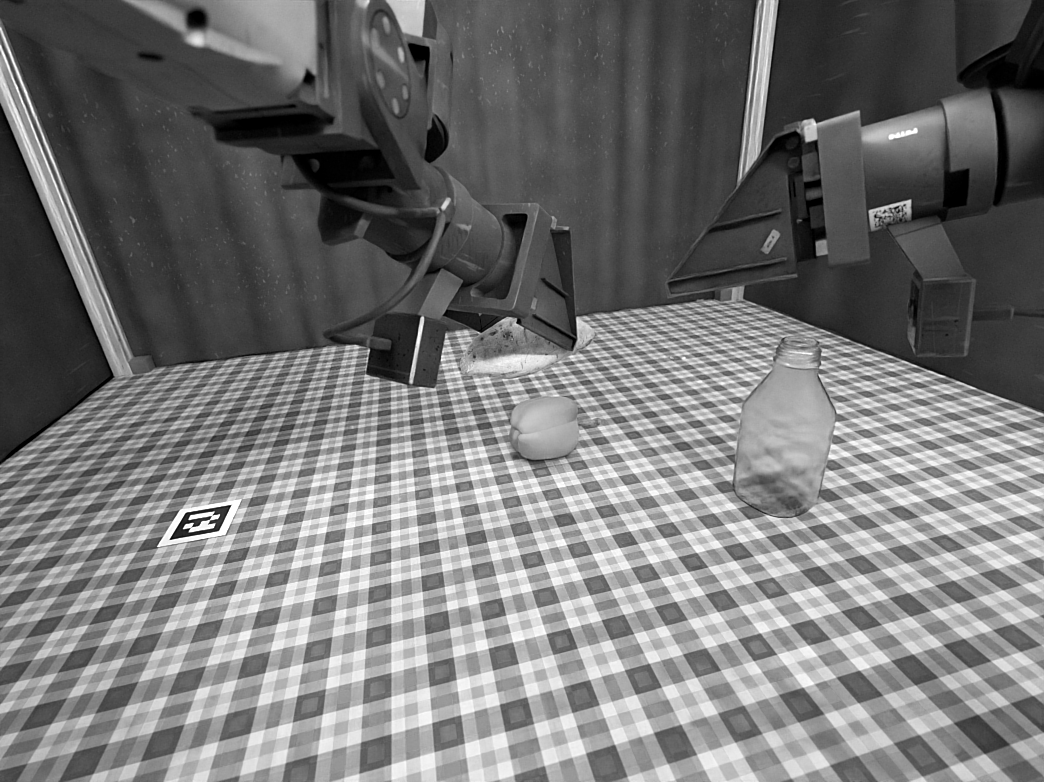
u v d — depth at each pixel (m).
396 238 0.284
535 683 0.359
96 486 0.620
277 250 0.978
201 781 0.312
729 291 1.210
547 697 0.349
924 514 0.498
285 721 0.343
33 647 0.409
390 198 0.262
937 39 0.726
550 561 0.466
